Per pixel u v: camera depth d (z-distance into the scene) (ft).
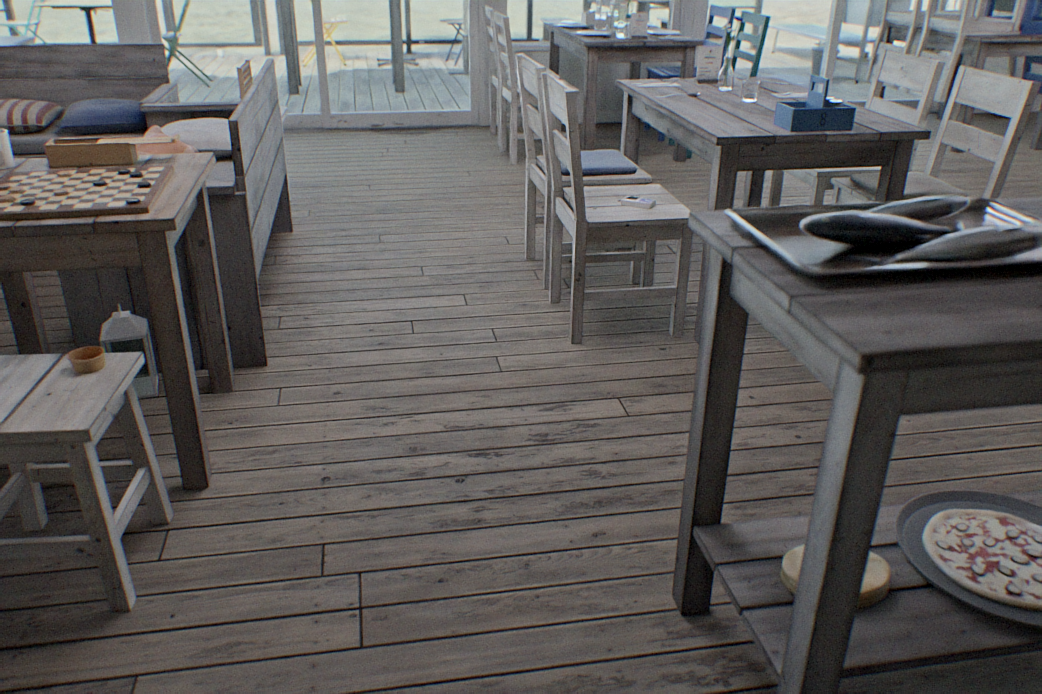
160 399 8.918
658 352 10.028
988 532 5.726
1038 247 4.385
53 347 10.010
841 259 4.429
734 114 10.152
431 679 5.600
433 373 9.499
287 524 7.057
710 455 5.589
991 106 10.399
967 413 8.803
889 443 3.795
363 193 16.043
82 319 9.037
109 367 6.282
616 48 17.262
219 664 5.708
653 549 6.811
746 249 4.577
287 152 18.975
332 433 8.345
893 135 9.338
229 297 9.220
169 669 5.660
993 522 5.823
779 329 4.500
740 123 9.669
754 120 9.832
